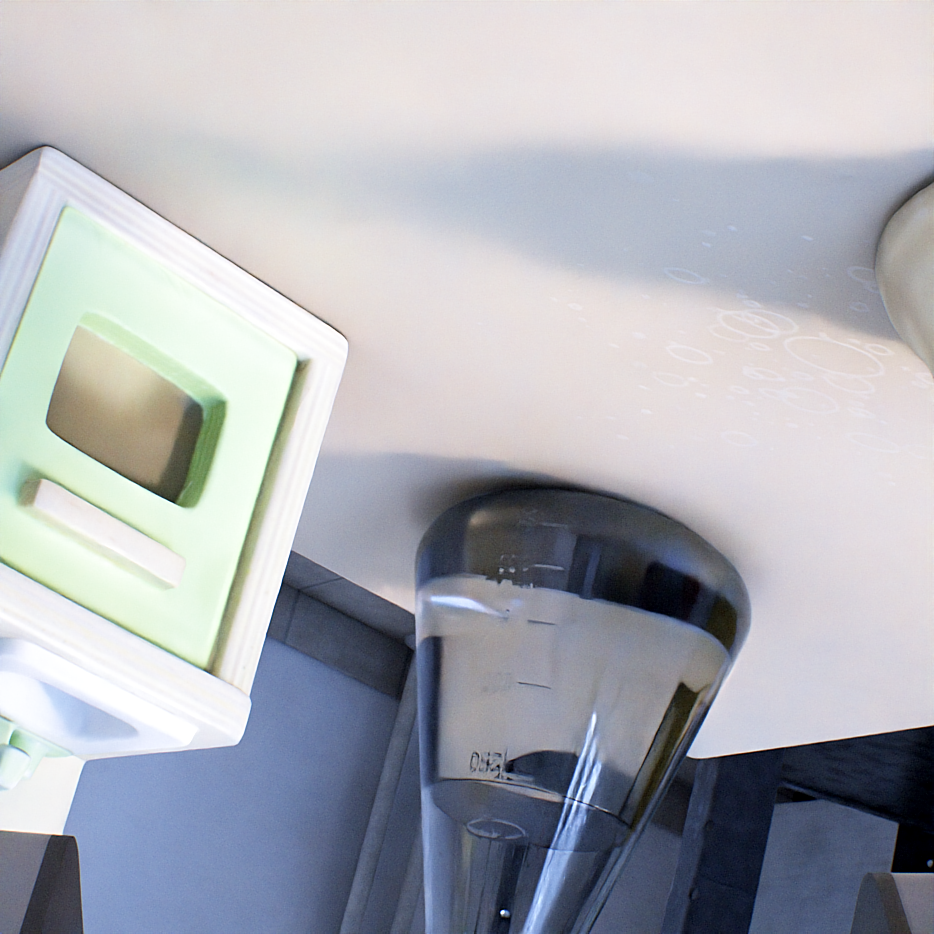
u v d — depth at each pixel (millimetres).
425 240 386
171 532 389
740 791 1635
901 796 2341
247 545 403
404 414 456
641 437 439
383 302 412
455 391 440
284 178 377
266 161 373
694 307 385
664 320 392
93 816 2472
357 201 379
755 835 1625
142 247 395
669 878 3076
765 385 405
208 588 392
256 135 366
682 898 1604
